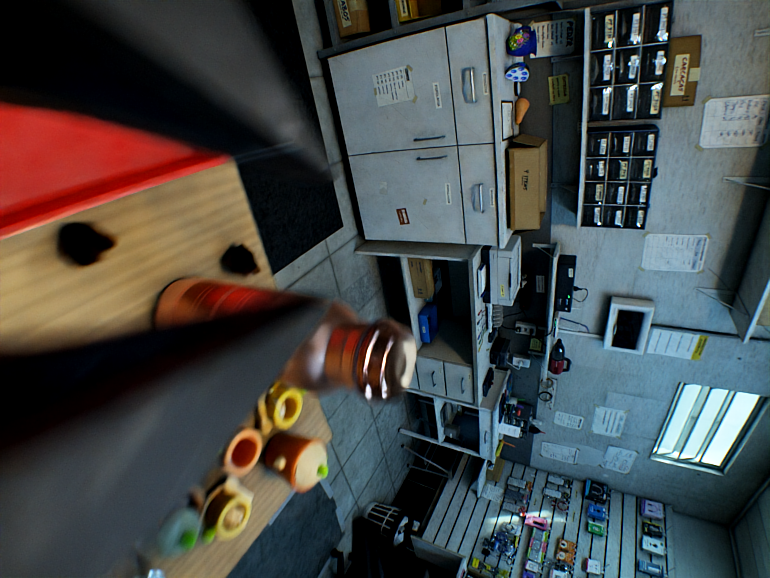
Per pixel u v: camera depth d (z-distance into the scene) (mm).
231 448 398
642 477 2532
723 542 2266
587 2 1353
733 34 1171
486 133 1484
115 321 312
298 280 1804
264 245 1581
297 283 1801
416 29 1421
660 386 2097
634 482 2597
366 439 2598
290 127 63
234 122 55
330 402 2159
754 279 1442
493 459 2609
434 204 1790
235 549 464
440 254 1924
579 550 2429
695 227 1587
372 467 2734
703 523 2410
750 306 1454
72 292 277
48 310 263
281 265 1687
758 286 1399
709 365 1870
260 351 61
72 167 263
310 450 475
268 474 510
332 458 2243
